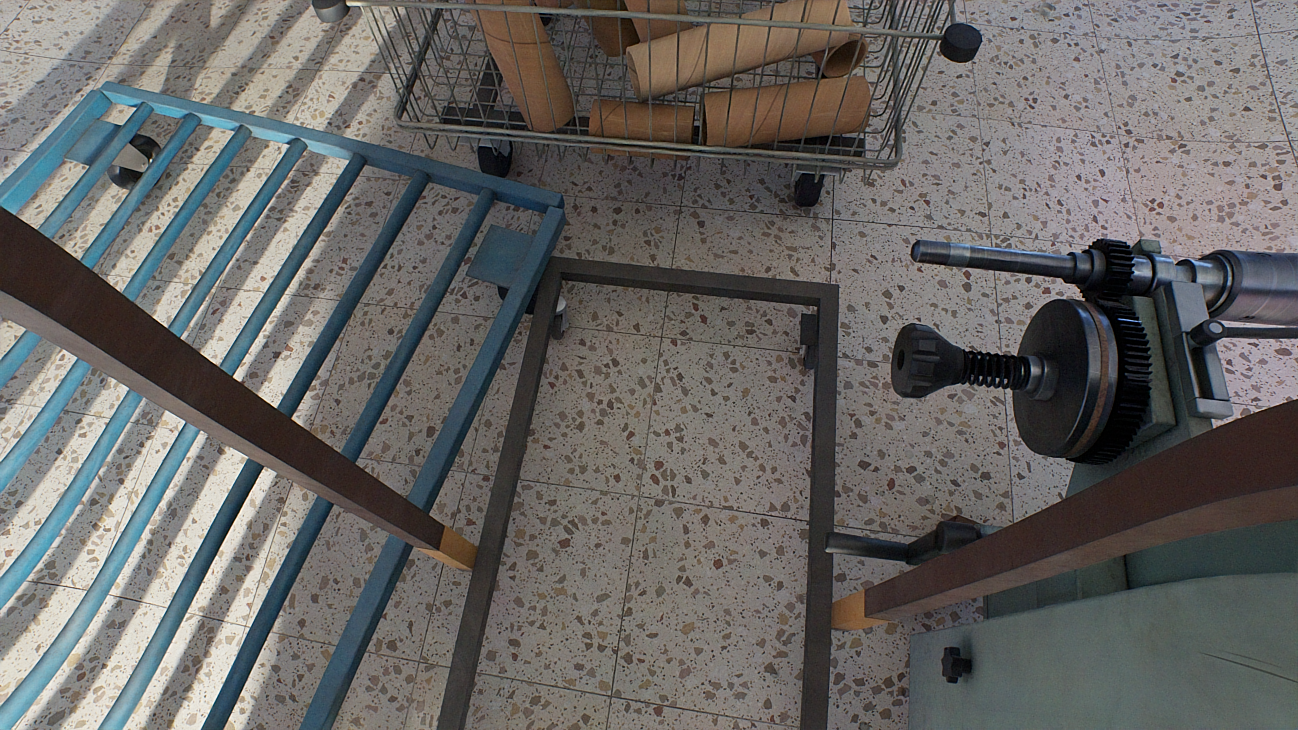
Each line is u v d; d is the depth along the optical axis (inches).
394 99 61.53
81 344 12.74
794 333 49.54
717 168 56.24
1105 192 53.26
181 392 15.23
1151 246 28.17
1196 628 16.71
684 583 42.71
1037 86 58.24
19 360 44.19
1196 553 22.44
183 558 45.03
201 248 55.80
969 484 44.30
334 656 35.04
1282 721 15.01
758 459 45.75
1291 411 9.93
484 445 47.24
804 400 47.33
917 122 57.11
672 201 55.11
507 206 55.81
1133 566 25.49
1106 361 25.39
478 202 46.88
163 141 61.33
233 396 17.09
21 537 46.22
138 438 48.91
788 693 39.82
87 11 70.10
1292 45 58.27
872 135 56.77
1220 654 16.08
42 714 41.44
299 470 20.47
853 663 40.28
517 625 42.22
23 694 35.12
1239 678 15.69
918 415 46.44
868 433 46.11
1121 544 14.13
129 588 44.32
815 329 45.90
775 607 41.84
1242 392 45.75
